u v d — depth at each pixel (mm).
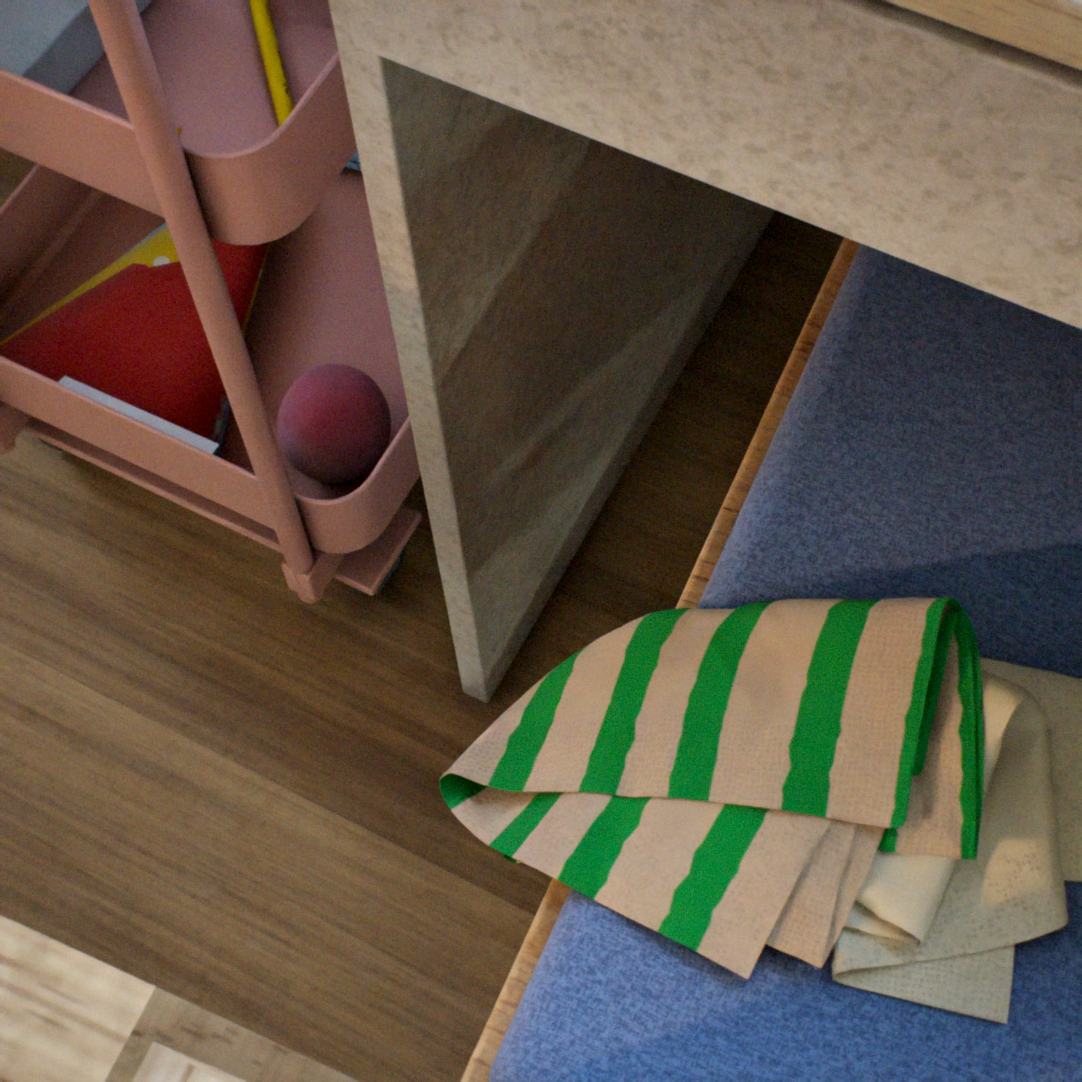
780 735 599
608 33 544
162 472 1095
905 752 590
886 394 688
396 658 1170
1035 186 509
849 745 594
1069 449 674
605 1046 582
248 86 858
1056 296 542
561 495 1106
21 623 1192
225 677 1169
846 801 589
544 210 866
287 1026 1066
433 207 742
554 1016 587
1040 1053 576
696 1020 584
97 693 1167
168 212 779
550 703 659
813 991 587
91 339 1120
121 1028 188
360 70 654
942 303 706
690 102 551
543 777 636
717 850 593
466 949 1082
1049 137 491
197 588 1199
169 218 783
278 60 855
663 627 645
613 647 653
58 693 1169
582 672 657
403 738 1145
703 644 628
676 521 1208
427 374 823
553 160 849
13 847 1123
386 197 716
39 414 1117
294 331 1150
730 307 1283
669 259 1108
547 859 610
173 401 1098
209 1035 213
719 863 592
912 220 546
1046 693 619
